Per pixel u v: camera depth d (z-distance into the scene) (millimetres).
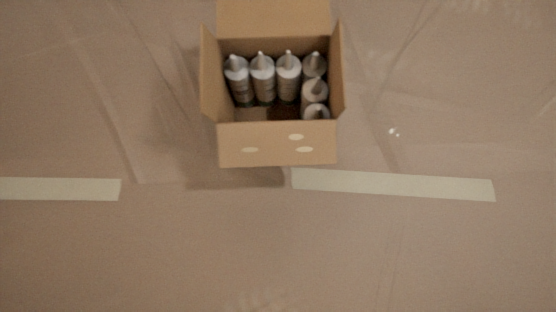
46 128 1127
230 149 834
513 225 1078
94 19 1190
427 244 1068
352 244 1068
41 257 1063
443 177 1100
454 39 1178
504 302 1042
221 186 1097
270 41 875
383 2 1201
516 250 1066
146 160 1110
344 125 1129
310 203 1088
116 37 1179
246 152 836
